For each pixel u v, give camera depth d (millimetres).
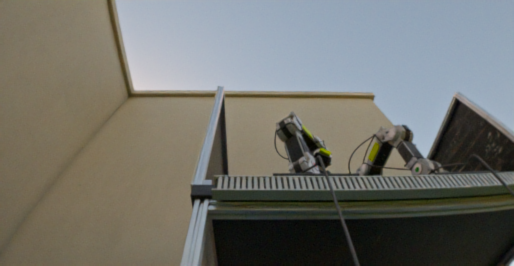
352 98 3365
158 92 3326
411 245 666
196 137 2539
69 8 2059
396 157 2303
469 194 539
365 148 2417
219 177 550
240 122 2798
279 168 2159
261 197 531
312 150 1058
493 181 539
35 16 1674
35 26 1687
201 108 3066
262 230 615
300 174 600
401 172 2128
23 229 1558
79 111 2301
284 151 2362
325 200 552
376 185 538
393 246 665
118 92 3050
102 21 2613
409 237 645
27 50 1635
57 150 2005
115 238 1561
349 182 542
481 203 536
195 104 3154
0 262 1324
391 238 644
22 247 1443
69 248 1476
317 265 706
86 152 2305
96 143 2429
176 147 2393
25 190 1649
